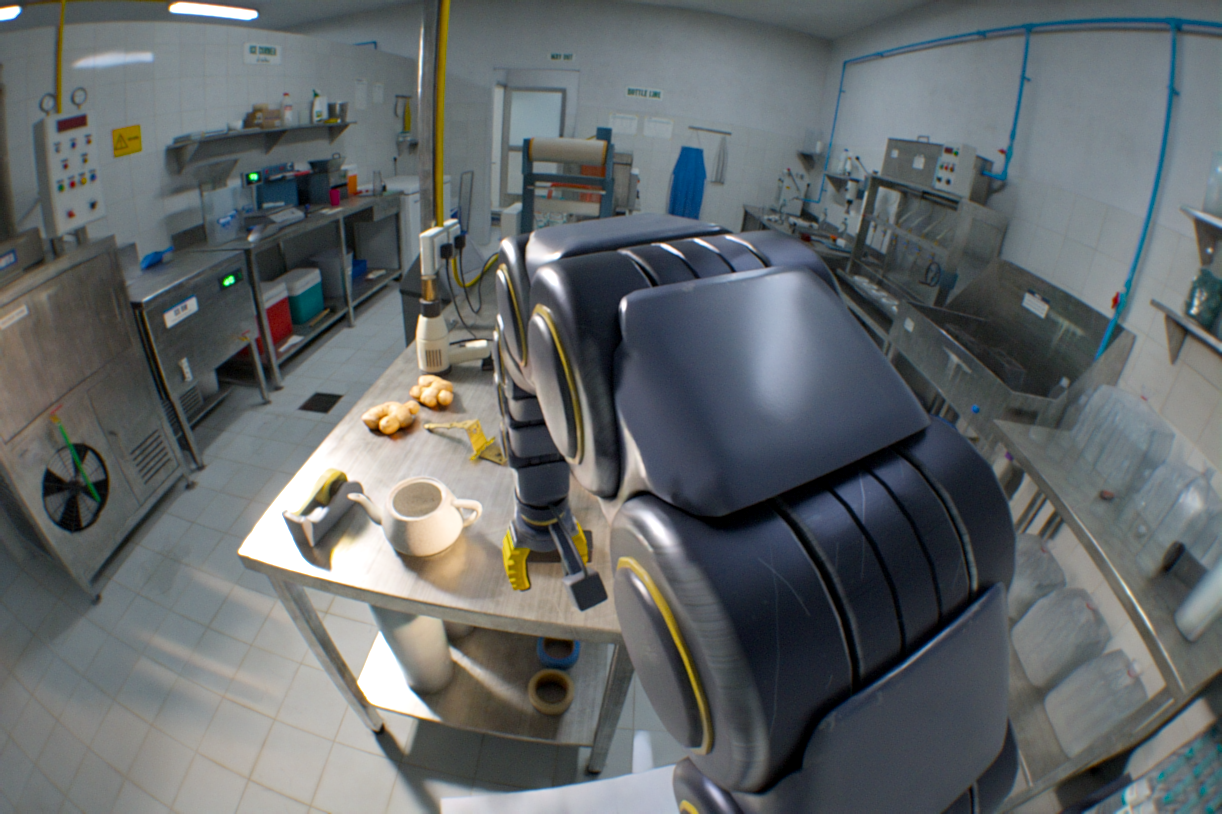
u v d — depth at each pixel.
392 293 3.871
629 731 1.180
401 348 3.008
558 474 0.357
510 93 6.707
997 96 1.764
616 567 0.085
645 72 4.332
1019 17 1.406
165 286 1.461
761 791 0.055
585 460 0.092
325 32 4.046
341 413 2.330
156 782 0.710
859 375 0.073
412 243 3.931
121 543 1.348
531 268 0.118
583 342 0.077
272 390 2.443
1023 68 1.456
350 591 0.632
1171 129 0.744
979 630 0.055
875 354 0.076
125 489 1.301
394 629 0.843
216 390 2.163
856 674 0.052
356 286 3.498
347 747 1.012
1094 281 1.309
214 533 1.532
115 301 1.157
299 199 2.989
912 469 0.065
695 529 0.060
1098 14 0.891
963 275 2.213
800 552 0.056
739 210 5.050
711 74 4.286
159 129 1.625
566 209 1.586
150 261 1.699
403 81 4.223
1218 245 0.655
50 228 0.844
